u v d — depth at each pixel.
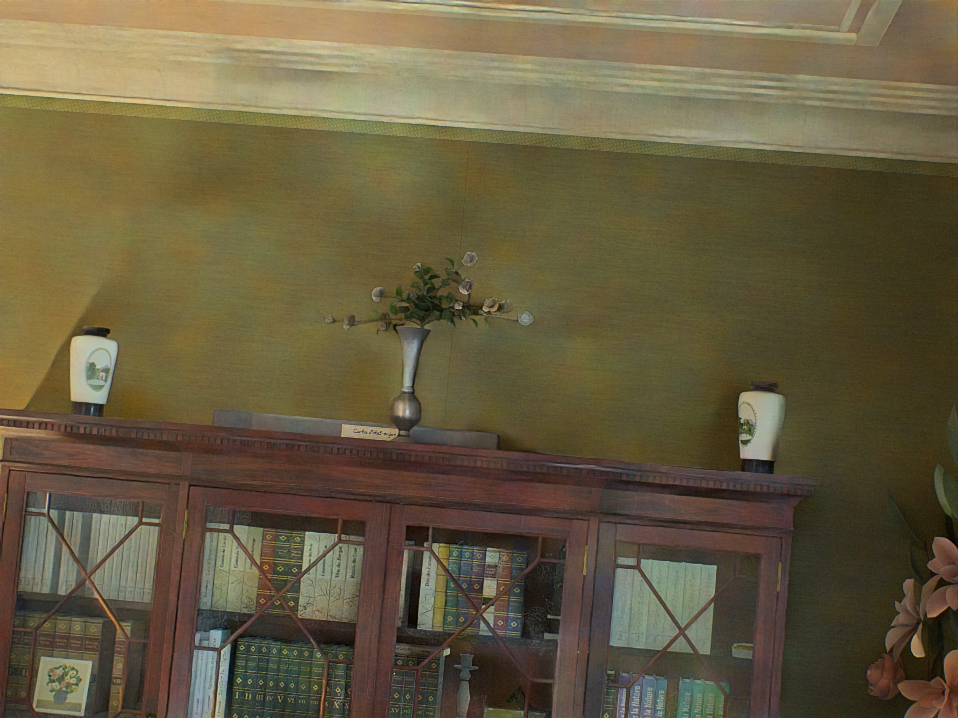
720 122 4.789
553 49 4.486
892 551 4.711
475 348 4.822
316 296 4.860
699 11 4.059
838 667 4.695
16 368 4.894
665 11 4.082
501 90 4.757
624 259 4.817
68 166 4.932
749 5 3.981
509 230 4.843
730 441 4.760
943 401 4.735
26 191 4.933
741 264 4.797
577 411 4.792
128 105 4.933
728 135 4.804
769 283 4.788
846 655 4.697
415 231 4.858
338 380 4.838
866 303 4.768
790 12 4.006
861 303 4.769
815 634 4.706
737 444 4.759
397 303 4.845
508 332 4.820
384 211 4.868
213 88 4.887
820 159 4.805
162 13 4.473
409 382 4.620
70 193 4.925
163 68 4.837
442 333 4.831
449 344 4.827
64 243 4.915
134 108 4.932
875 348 4.757
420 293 4.648
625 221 4.826
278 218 4.884
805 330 4.772
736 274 4.796
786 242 4.795
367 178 4.878
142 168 4.919
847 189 4.796
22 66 4.906
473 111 4.845
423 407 4.818
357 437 4.713
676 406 4.777
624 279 4.813
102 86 4.917
